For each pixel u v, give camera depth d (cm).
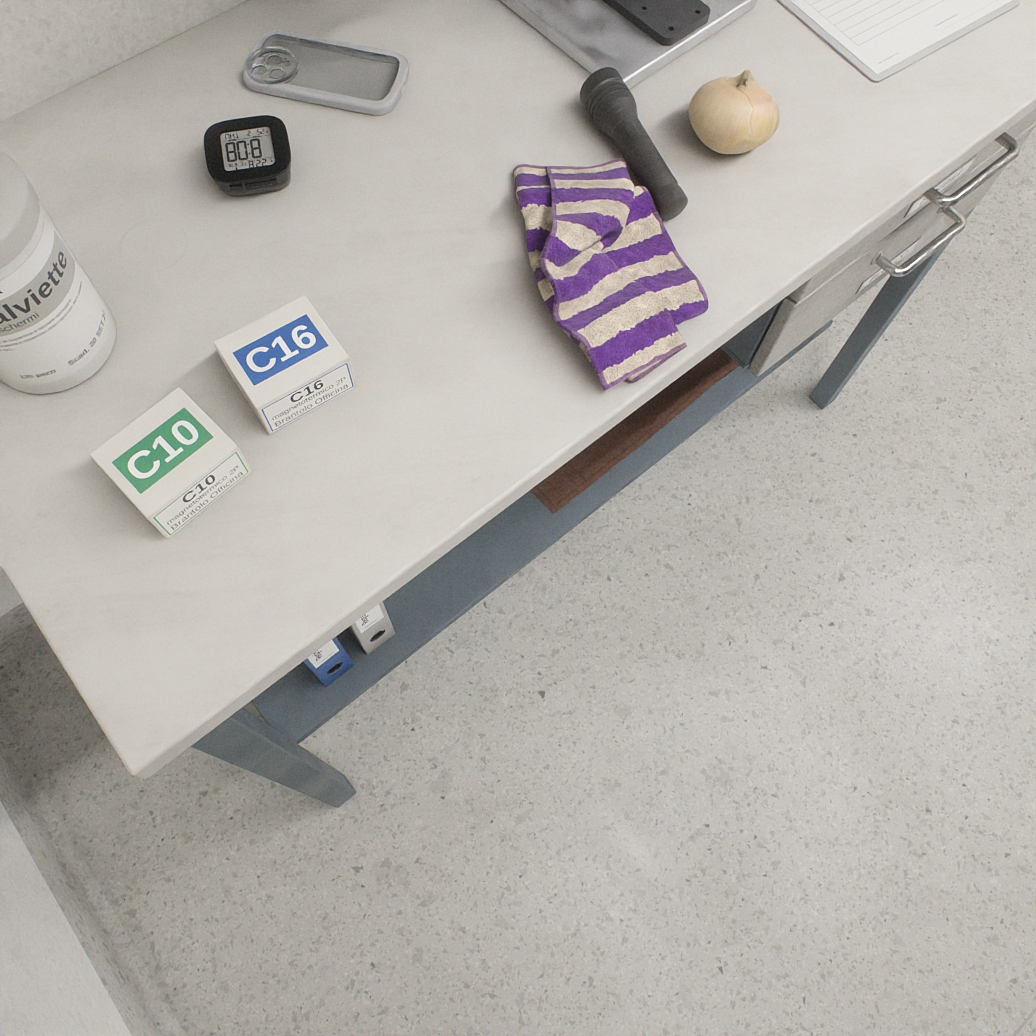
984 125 85.7
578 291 71.5
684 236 79.2
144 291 75.3
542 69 87.5
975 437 172.1
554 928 134.6
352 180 81.0
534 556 141.1
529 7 88.7
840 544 162.1
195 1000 129.6
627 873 138.1
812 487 166.8
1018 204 197.2
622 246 77.9
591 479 146.2
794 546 161.7
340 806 141.2
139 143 82.3
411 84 86.3
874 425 172.7
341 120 84.1
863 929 135.6
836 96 86.9
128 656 62.3
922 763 146.1
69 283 64.5
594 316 71.5
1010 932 135.9
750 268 77.8
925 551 161.9
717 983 132.1
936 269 189.1
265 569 65.2
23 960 107.3
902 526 163.9
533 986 131.4
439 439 70.0
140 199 79.5
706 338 74.6
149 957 131.8
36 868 126.7
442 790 142.6
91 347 69.4
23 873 122.2
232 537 66.2
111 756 143.6
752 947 134.2
